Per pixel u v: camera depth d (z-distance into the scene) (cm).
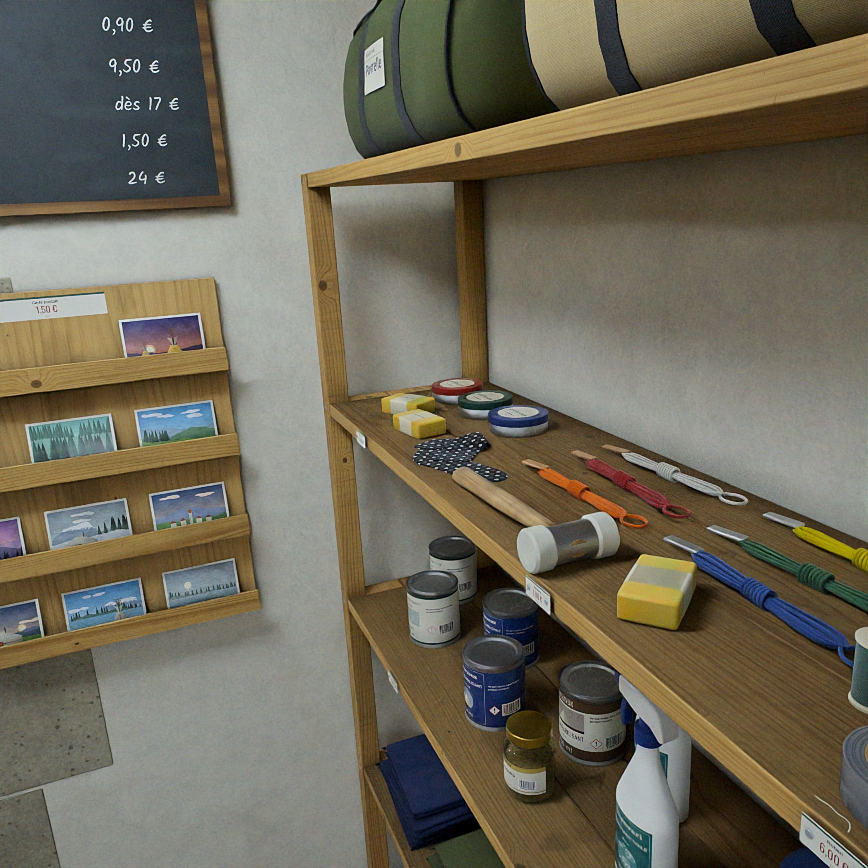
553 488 104.2
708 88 47.2
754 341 95.1
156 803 175.7
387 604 165.8
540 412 129.8
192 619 161.9
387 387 171.2
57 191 136.8
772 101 43.0
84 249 142.4
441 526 185.3
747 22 50.3
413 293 167.9
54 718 161.9
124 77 136.2
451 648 148.2
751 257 93.5
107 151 138.1
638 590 70.4
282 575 173.1
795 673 62.2
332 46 149.4
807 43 48.3
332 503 173.3
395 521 180.3
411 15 97.8
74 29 131.9
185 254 148.9
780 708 58.1
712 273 100.0
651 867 90.7
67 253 141.5
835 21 45.2
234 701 176.5
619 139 62.2
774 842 101.0
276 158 150.7
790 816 50.5
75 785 167.6
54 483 145.2
